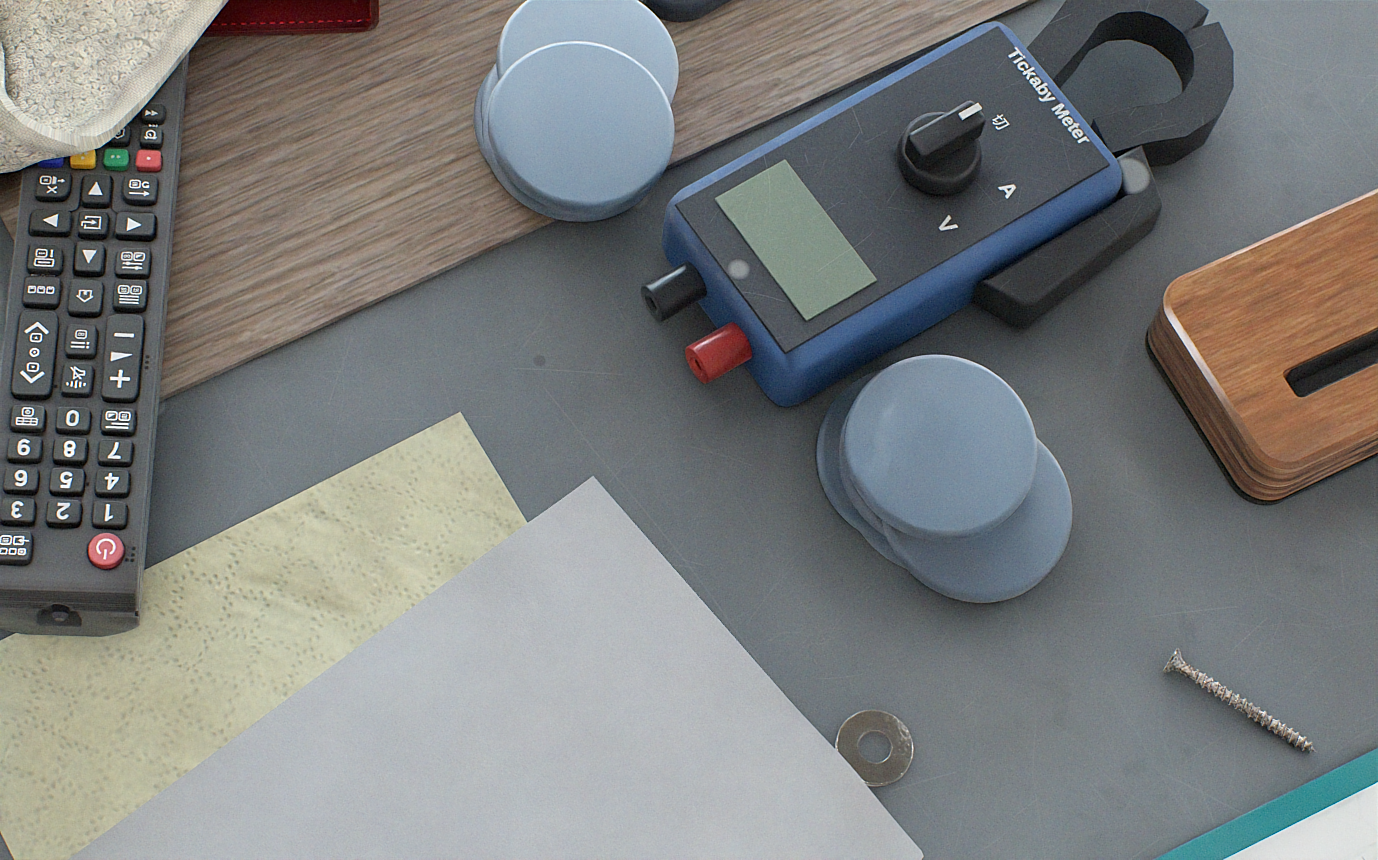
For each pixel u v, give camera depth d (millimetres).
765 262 866
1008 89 901
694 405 882
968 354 899
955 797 835
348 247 892
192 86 912
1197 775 845
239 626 837
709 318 896
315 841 811
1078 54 925
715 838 822
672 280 874
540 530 858
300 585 844
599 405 879
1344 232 898
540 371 883
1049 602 864
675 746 833
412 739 826
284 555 848
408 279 889
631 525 862
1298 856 833
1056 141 894
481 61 926
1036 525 855
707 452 876
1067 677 855
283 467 861
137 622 820
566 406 878
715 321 885
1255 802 843
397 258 892
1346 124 948
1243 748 850
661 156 890
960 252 875
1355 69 958
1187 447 891
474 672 837
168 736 821
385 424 870
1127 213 896
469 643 841
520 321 889
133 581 815
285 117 910
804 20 944
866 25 945
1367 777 846
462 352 883
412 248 894
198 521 851
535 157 882
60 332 845
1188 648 862
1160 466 888
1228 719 853
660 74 913
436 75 922
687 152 918
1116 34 940
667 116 895
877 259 870
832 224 873
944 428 856
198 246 888
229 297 881
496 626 844
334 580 846
